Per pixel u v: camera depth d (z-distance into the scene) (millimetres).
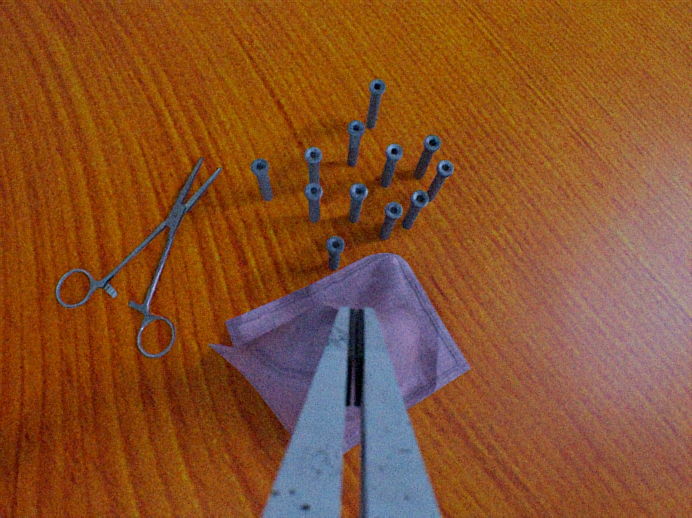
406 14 462
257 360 201
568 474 372
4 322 380
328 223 411
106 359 377
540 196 425
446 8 466
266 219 409
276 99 435
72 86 430
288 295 394
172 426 368
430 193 403
